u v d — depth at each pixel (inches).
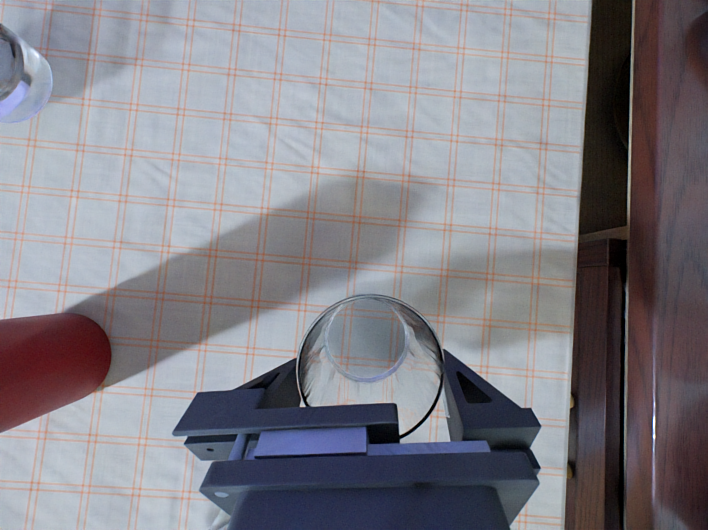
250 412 3.76
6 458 8.22
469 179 8.87
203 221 8.63
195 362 8.45
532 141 8.97
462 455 2.99
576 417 13.57
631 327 11.00
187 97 8.77
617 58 16.93
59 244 8.50
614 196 16.58
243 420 3.67
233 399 3.98
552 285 8.79
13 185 8.54
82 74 8.73
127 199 8.60
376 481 2.87
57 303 8.43
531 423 4.07
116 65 8.76
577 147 8.99
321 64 8.91
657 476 9.92
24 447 8.24
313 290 8.61
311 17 8.97
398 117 8.90
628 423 10.92
